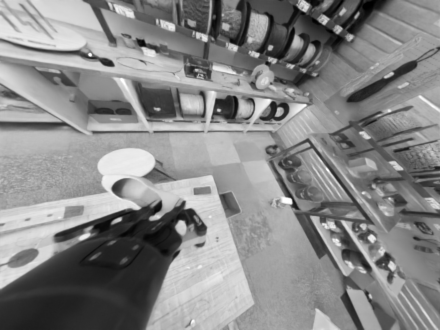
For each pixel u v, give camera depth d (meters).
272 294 1.145
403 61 0.979
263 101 1.534
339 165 1.095
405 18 0.946
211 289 0.433
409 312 1.278
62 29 0.751
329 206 1.796
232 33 0.976
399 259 1.213
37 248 0.356
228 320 0.409
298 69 1.360
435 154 0.811
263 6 0.998
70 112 1.105
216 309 0.413
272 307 1.098
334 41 1.309
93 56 0.742
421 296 1.179
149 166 0.804
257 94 1.257
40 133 1.176
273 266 1.265
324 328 1.076
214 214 0.561
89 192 1.079
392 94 0.996
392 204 1.005
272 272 1.235
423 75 0.858
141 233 0.104
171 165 1.443
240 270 0.488
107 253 0.061
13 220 0.324
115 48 0.885
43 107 0.907
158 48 1.076
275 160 1.929
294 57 1.285
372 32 1.102
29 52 0.642
